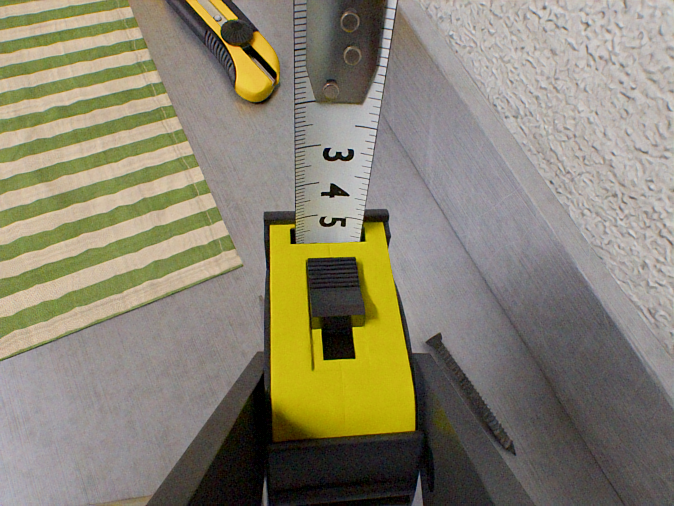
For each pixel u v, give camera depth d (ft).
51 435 0.779
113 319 0.869
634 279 0.816
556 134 0.853
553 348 0.910
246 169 1.044
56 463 0.765
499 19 0.874
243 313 0.915
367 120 0.288
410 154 1.120
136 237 0.935
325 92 0.268
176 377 0.848
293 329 0.318
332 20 0.239
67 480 0.758
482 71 0.961
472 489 0.200
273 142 1.085
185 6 1.134
